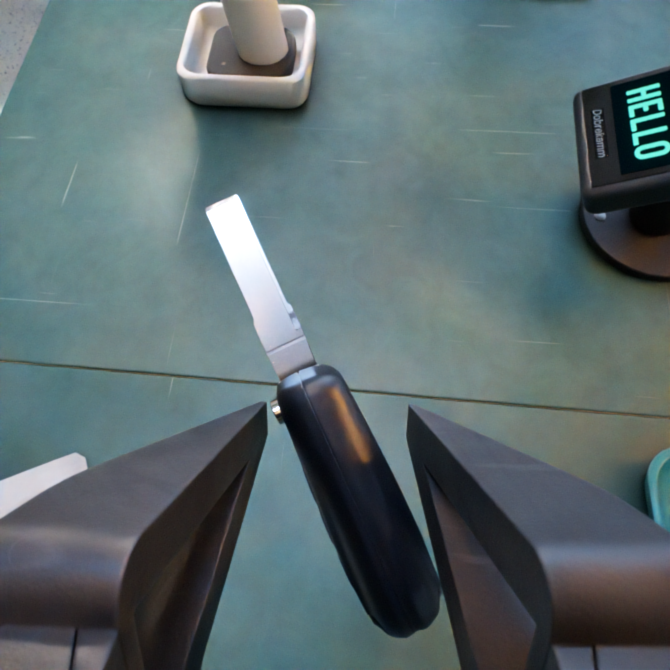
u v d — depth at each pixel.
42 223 0.414
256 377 0.359
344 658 0.295
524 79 0.451
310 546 0.317
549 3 0.484
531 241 0.391
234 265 0.141
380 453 0.127
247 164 0.428
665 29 0.466
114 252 0.401
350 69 0.463
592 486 0.089
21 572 0.068
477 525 0.092
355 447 0.123
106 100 0.460
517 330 0.365
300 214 0.408
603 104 0.331
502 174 0.414
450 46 0.469
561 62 0.456
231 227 0.142
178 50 0.480
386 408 0.347
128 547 0.070
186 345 0.370
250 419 0.126
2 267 0.400
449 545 0.111
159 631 0.098
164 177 0.426
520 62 0.458
